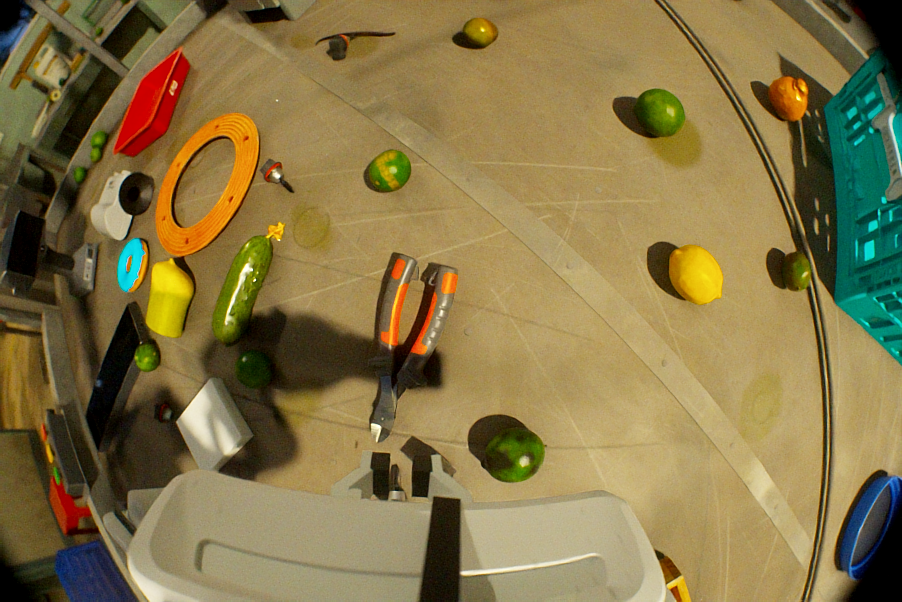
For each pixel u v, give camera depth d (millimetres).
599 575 88
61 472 337
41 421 1712
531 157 379
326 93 462
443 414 350
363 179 417
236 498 108
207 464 368
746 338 290
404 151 412
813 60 297
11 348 2270
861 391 216
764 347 282
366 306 386
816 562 174
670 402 302
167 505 87
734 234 312
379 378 369
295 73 490
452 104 412
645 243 336
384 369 348
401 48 452
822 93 288
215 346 423
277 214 436
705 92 345
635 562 88
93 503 371
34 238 365
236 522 96
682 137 344
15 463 1268
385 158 363
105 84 1261
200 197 483
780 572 201
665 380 307
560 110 382
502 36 421
